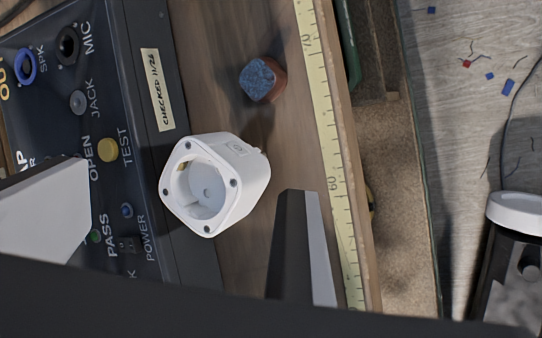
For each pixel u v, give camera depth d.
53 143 0.312
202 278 0.317
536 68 0.906
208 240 0.331
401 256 0.931
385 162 0.913
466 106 0.996
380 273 0.960
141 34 0.290
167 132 0.304
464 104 0.998
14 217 0.070
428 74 1.024
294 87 0.287
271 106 0.297
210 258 0.330
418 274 0.920
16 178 0.077
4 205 0.067
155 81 0.297
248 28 0.295
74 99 0.292
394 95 0.807
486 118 0.980
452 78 1.000
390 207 0.924
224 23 0.303
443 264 1.085
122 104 0.272
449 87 1.007
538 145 0.936
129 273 0.298
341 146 0.280
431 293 0.913
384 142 0.906
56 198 0.084
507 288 0.844
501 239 0.837
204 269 0.321
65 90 0.296
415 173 0.888
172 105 0.312
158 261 0.282
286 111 0.293
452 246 1.067
